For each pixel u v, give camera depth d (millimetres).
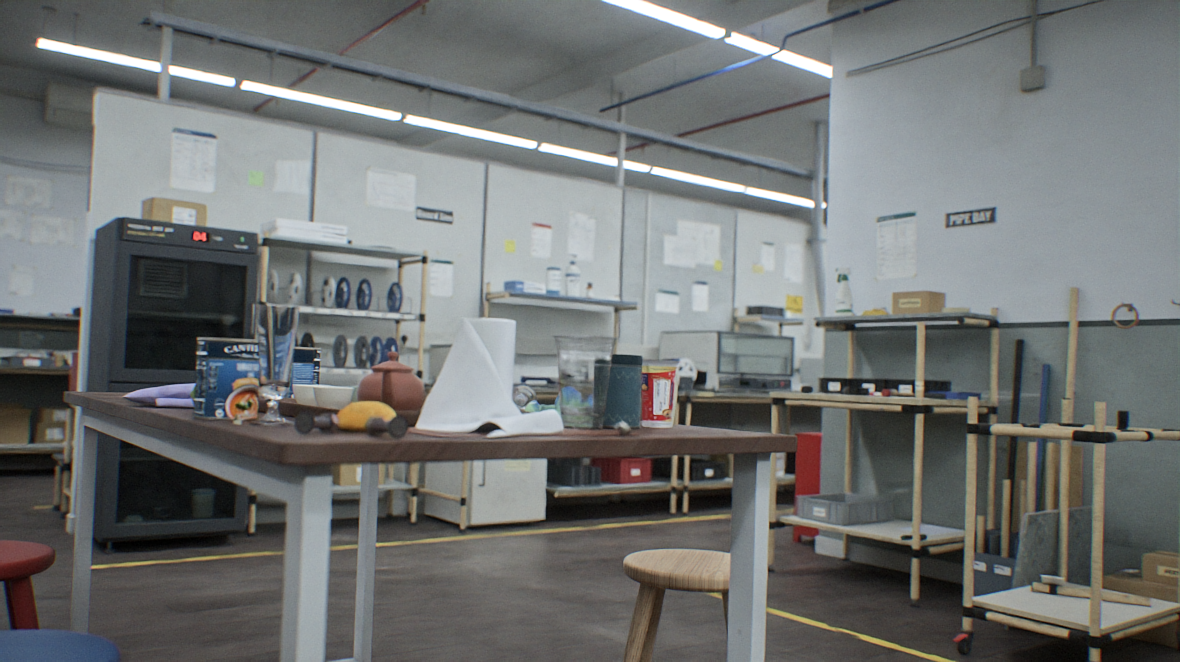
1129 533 3455
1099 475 2624
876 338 4395
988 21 4018
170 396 1582
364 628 2530
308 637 1009
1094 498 2629
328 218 5095
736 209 6955
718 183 8853
